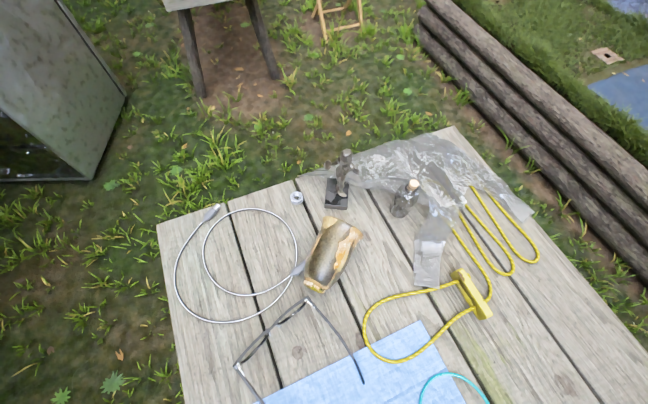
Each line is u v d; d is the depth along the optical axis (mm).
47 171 1328
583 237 1368
